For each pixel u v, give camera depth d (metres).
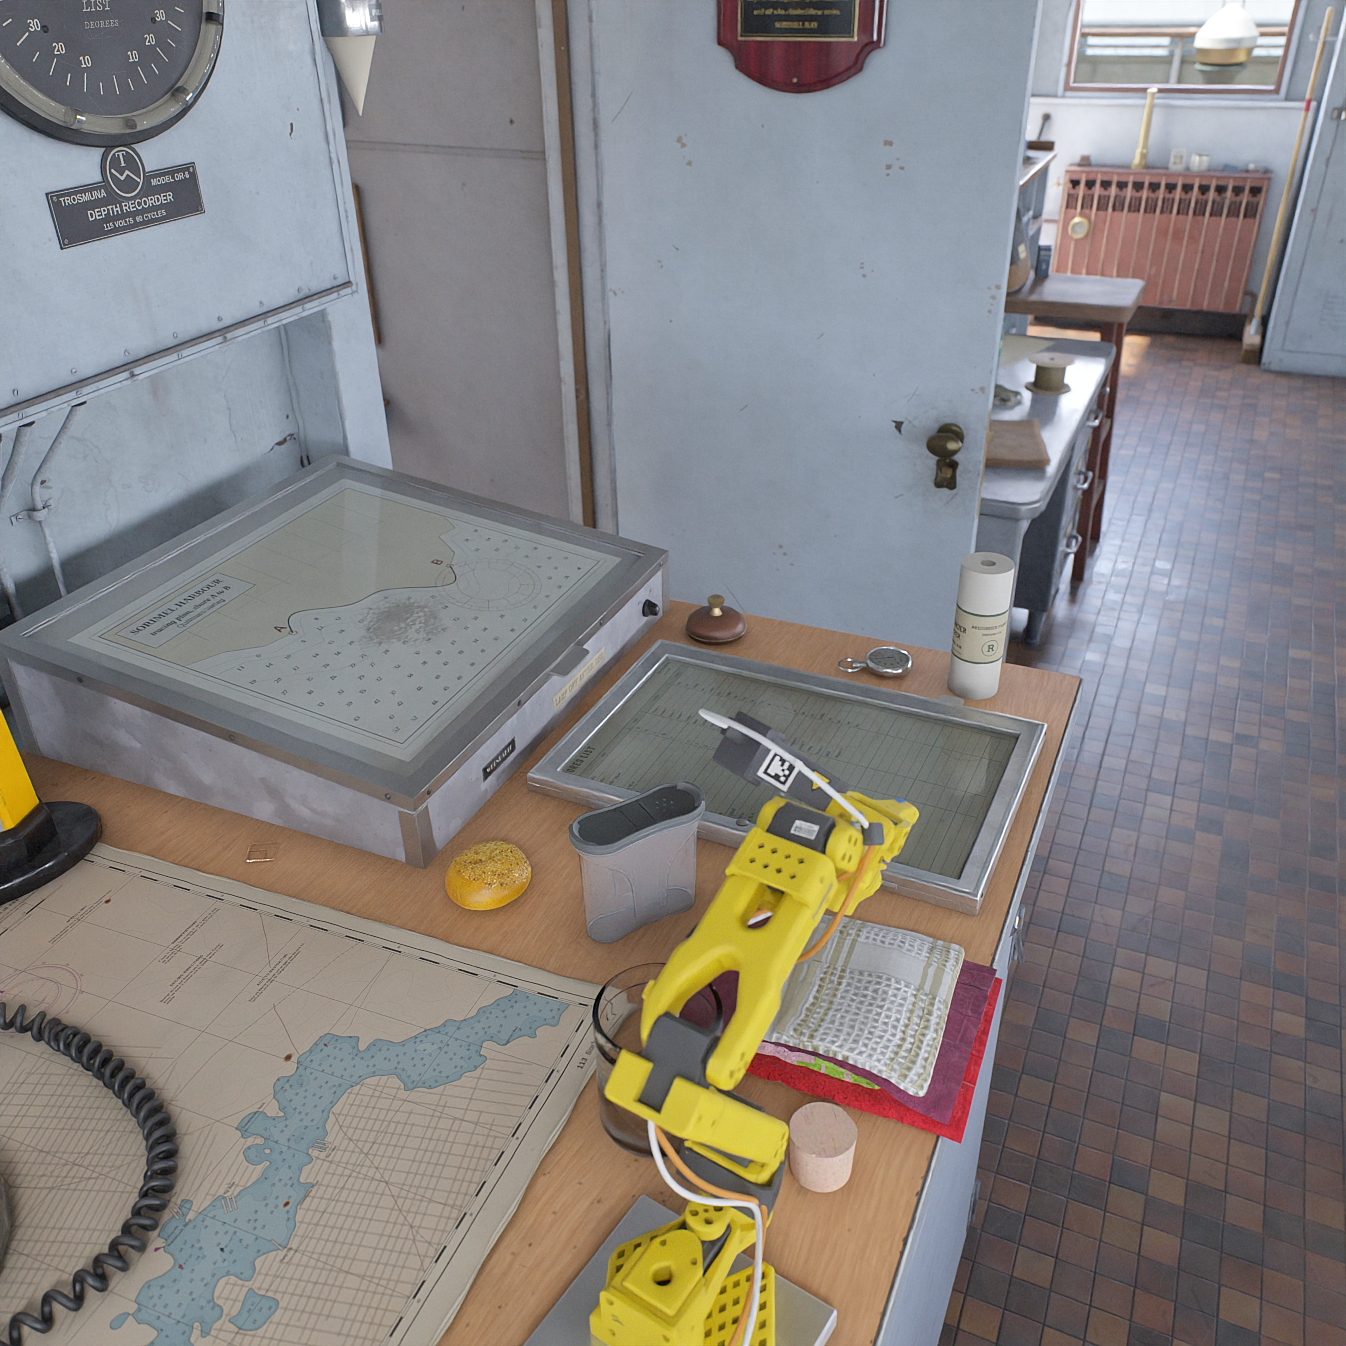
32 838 1.109
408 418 2.902
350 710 1.200
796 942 0.653
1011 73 1.962
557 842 1.158
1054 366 2.986
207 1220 0.821
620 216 2.340
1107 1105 2.118
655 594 1.505
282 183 1.366
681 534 2.624
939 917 1.061
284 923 1.062
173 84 1.196
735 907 0.666
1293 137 5.463
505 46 2.381
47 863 1.108
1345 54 4.858
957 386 2.232
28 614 1.389
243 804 1.195
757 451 2.457
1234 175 5.488
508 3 2.340
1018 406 2.951
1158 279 5.810
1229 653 3.402
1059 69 5.704
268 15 1.303
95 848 1.155
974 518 2.339
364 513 1.540
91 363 1.184
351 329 1.673
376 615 1.346
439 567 1.445
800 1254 0.796
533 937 1.049
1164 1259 1.877
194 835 1.178
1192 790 2.873
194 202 1.258
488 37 2.387
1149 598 3.685
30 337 1.120
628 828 1.002
